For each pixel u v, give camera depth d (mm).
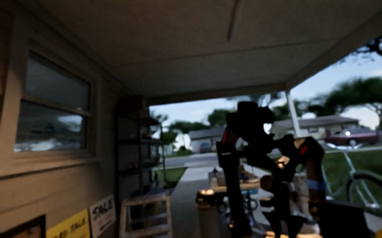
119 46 2052
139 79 3046
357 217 495
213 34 2014
